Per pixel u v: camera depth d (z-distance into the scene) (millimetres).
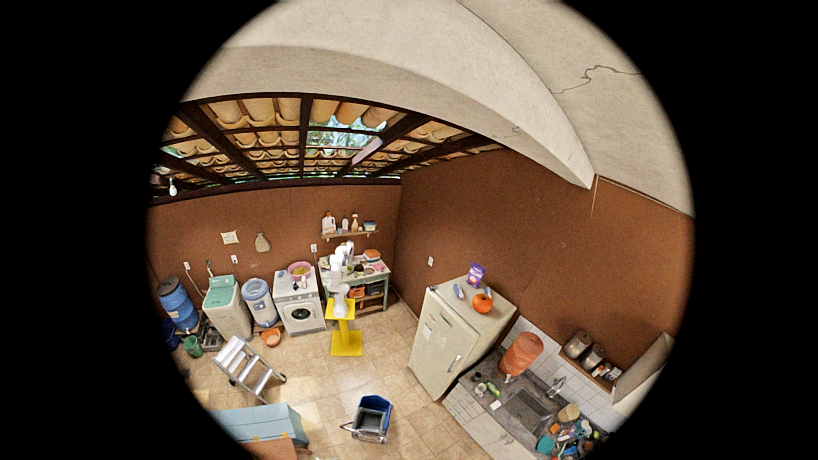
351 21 83
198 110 305
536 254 1328
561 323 1147
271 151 1156
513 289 1527
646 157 263
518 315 1489
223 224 1565
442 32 122
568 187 1051
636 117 159
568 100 255
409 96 218
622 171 518
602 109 213
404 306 3271
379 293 2890
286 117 736
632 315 680
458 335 1269
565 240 1120
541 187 1226
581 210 996
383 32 101
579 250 1035
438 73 146
